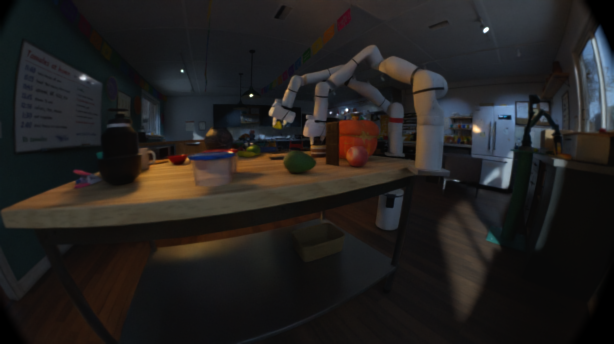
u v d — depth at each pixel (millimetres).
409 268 1079
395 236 1553
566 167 400
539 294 387
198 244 1061
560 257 360
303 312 601
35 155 573
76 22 731
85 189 290
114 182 339
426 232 1537
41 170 640
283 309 616
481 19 1132
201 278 753
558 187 450
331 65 3546
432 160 470
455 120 3620
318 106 890
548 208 505
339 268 881
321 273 849
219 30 2010
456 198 2359
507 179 2169
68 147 964
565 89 810
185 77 3634
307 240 1157
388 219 1652
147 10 1214
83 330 316
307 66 3630
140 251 1156
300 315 586
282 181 443
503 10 839
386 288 882
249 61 3242
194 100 5450
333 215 2141
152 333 380
